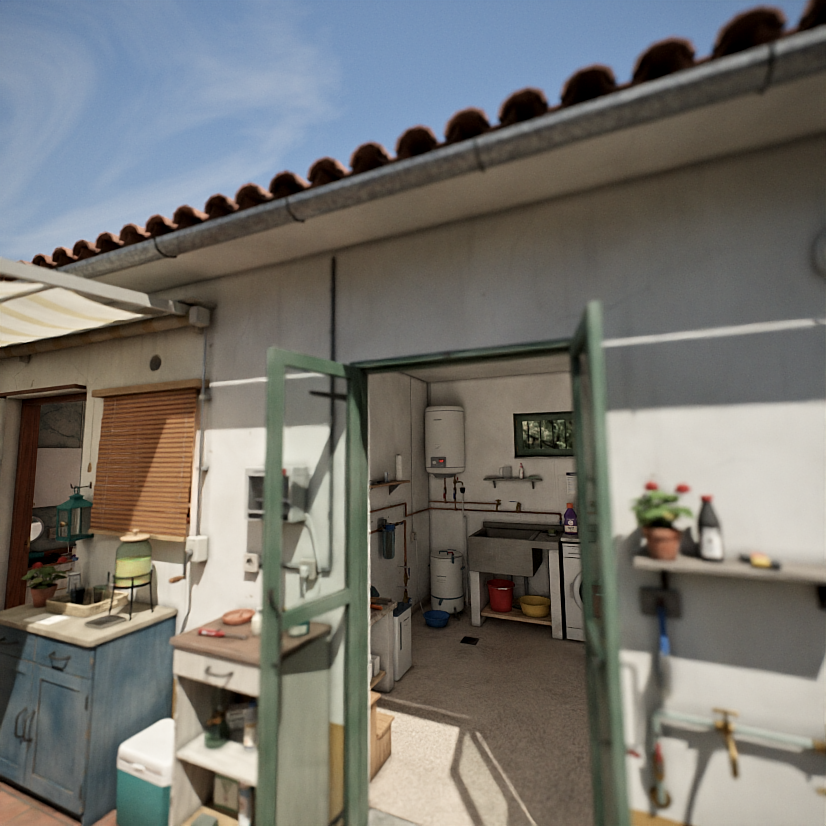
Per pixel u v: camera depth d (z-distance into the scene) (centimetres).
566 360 416.0
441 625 424.4
